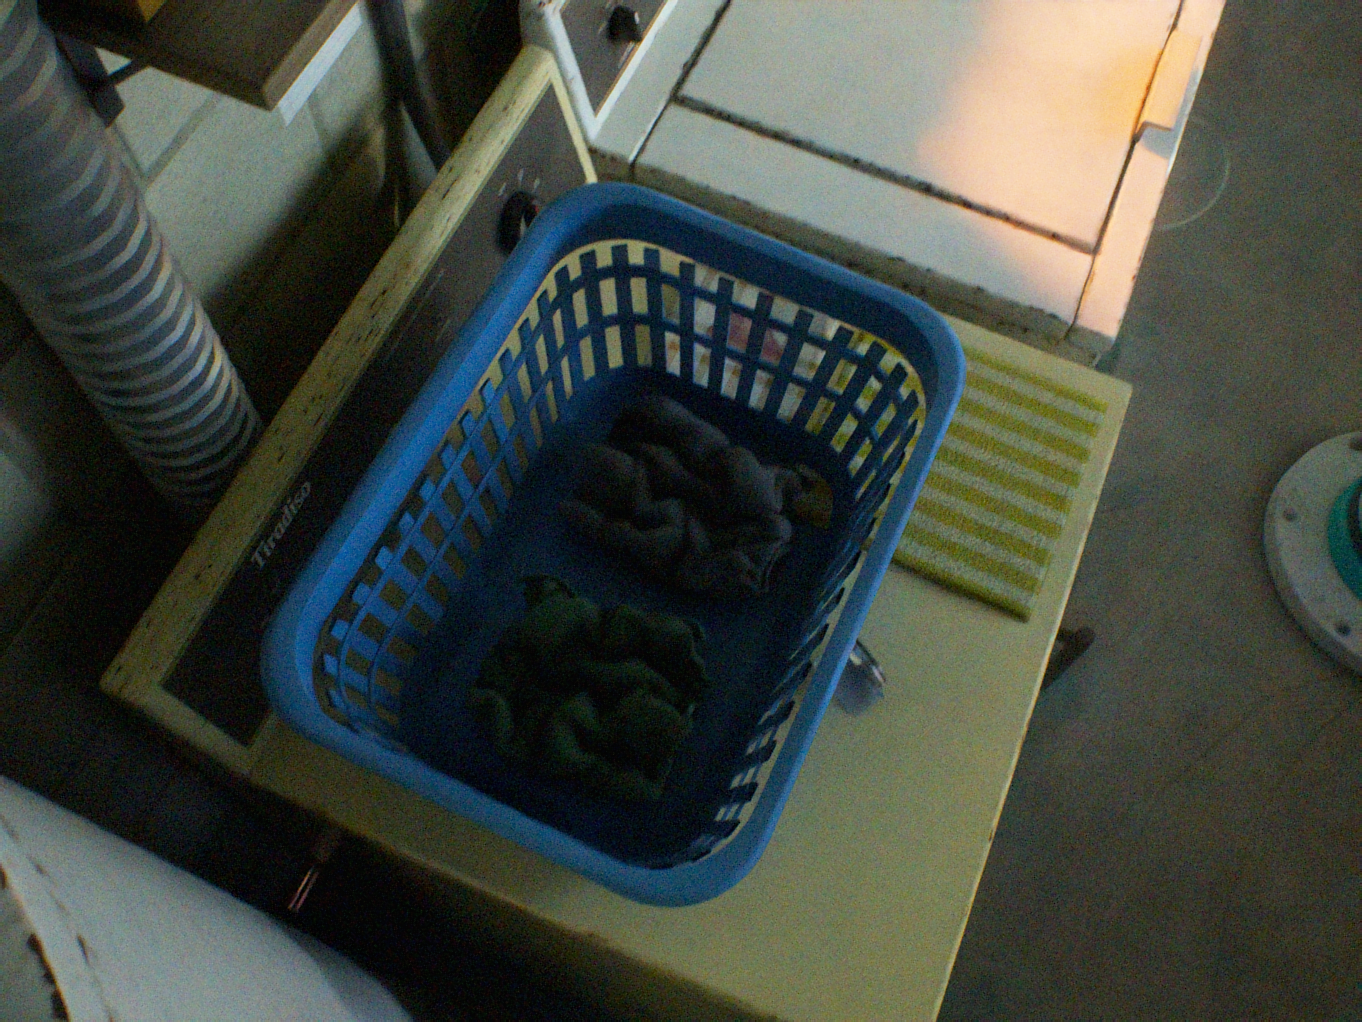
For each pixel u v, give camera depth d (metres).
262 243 1.092
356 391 1.013
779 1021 0.957
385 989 1.018
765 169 1.315
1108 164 1.339
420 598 0.993
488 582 1.089
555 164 1.204
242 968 0.561
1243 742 2.027
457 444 1.155
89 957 0.378
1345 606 2.090
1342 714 2.057
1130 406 2.294
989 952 1.864
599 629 1.011
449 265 1.087
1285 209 2.517
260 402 1.199
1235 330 2.381
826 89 1.363
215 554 0.920
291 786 1.012
